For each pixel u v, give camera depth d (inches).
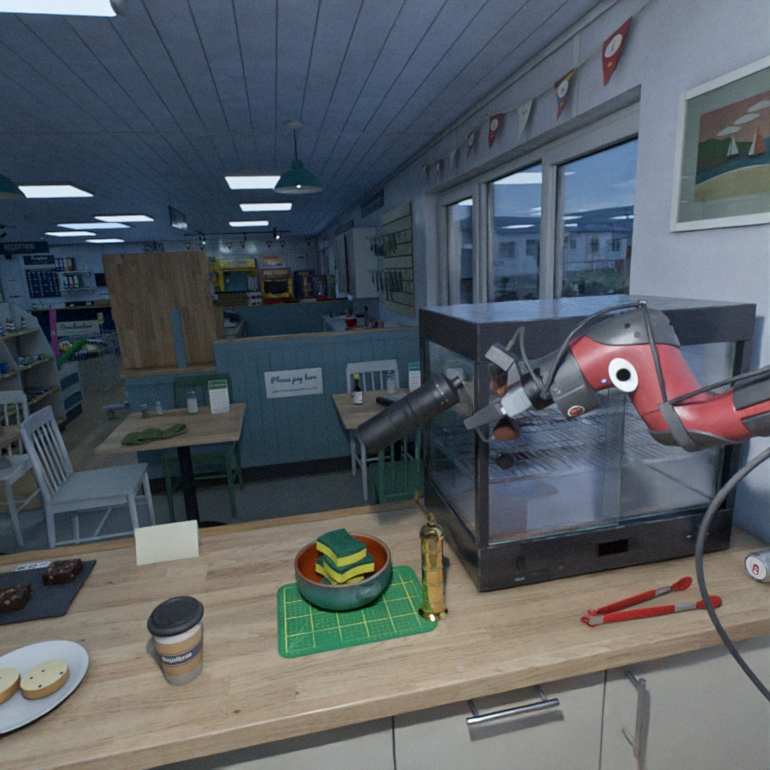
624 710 38.45
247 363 147.68
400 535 50.86
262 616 39.96
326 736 33.60
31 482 161.88
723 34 46.57
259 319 283.69
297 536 51.62
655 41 54.56
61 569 45.25
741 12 44.66
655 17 54.26
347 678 33.56
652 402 26.85
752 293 46.02
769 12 42.24
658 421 26.91
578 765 38.68
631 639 35.73
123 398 267.30
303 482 152.02
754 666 40.28
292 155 138.59
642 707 36.38
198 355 148.88
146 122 102.51
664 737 39.90
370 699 31.87
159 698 32.71
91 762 28.92
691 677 39.14
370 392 135.81
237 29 65.09
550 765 38.11
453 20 65.03
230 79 81.60
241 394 149.16
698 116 49.61
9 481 120.17
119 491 108.20
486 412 31.66
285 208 247.72
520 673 33.74
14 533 129.65
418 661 34.70
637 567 43.86
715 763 41.70
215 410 122.24
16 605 41.43
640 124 57.82
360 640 36.77
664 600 39.56
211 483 152.51
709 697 39.98
